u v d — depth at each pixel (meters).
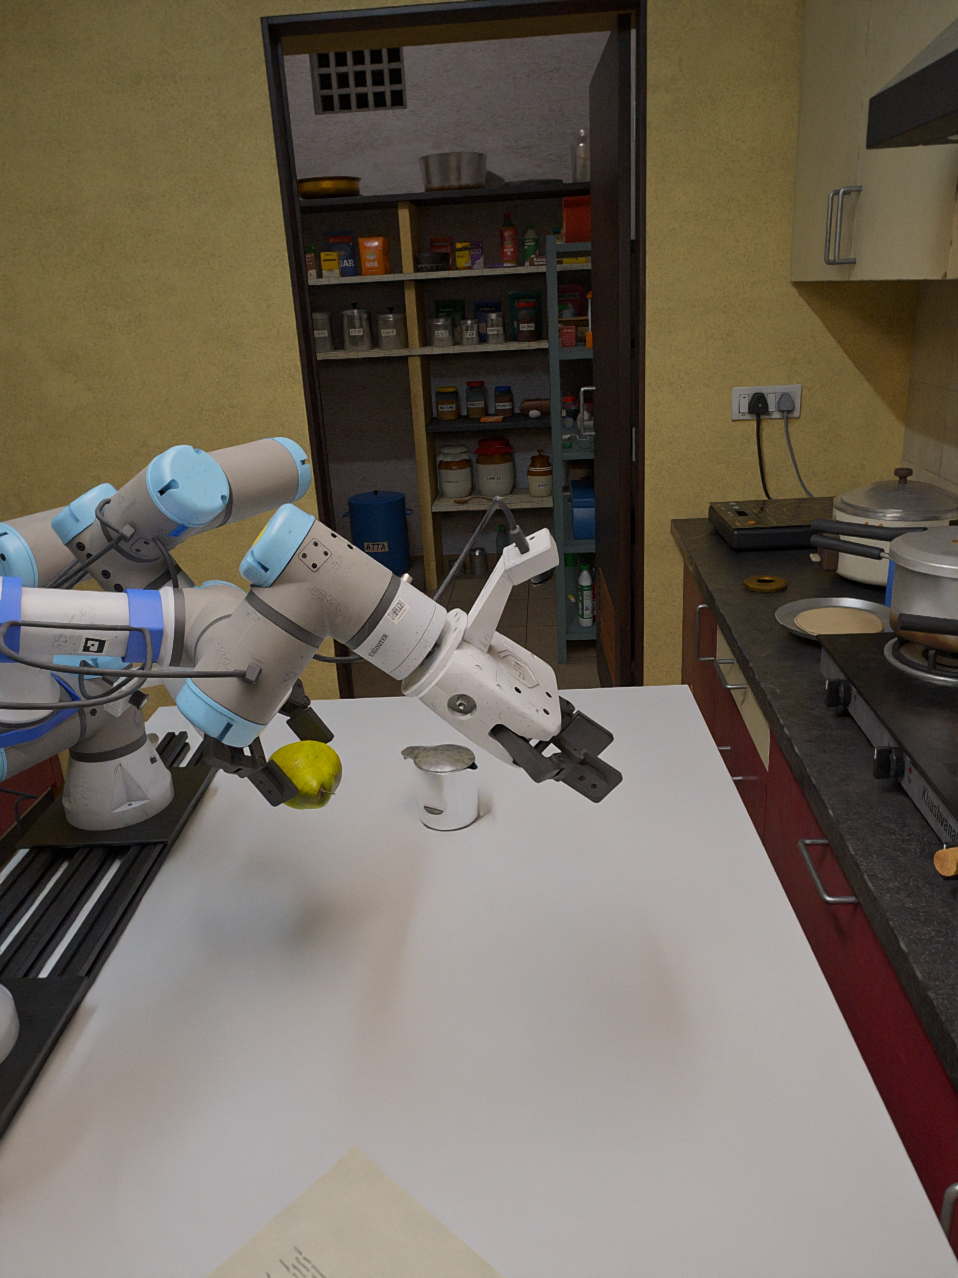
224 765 0.798
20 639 0.671
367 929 0.968
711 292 2.347
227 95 2.256
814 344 2.375
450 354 4.865
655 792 1.195
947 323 2.156
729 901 0.980
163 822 1.120
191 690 0.640
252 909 1.011
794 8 2.128
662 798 1.181
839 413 2.430
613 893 1.003
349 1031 0.835
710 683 2.188
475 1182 0.688
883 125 1.243
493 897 1.008
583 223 3.374
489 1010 0.850
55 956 0.954
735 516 2.286
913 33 1.508
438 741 1.363
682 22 2.150
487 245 4.672
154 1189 0.696
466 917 0.978
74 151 2.319
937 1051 0.826
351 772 1.289
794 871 1.454
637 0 2.178
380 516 4.834
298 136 4.551
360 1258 0.637
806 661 1.573
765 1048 0.792
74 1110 0.769
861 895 1.023
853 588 1.918
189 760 1.282
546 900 0.998
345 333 4.571
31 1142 0.742
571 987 0.873
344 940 0.954
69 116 2.292
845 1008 1.211
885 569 1.841
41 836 1.105
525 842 1.104
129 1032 0.849
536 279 4.714
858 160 1.787
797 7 2.127
